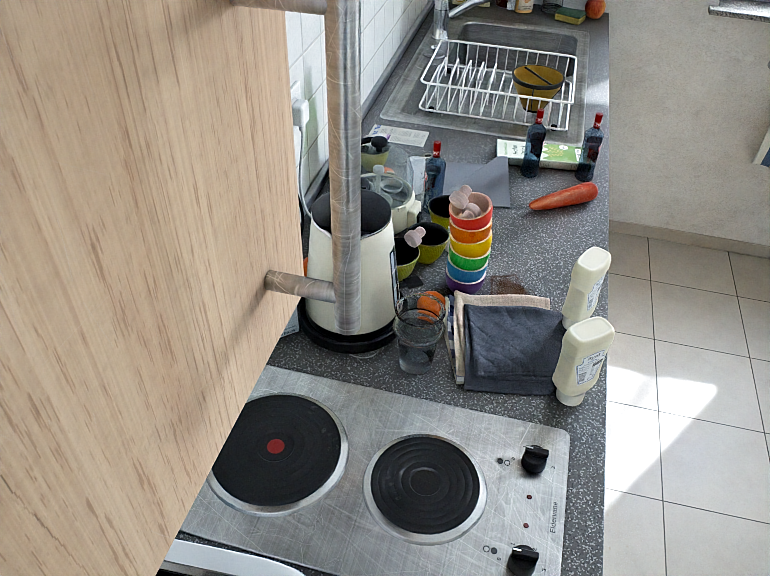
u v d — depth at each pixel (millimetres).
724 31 2226
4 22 128
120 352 193
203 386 255
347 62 219
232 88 231
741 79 2312
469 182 1419
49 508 172
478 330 1080
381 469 882
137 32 171
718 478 1934
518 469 901
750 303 2516
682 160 2564
